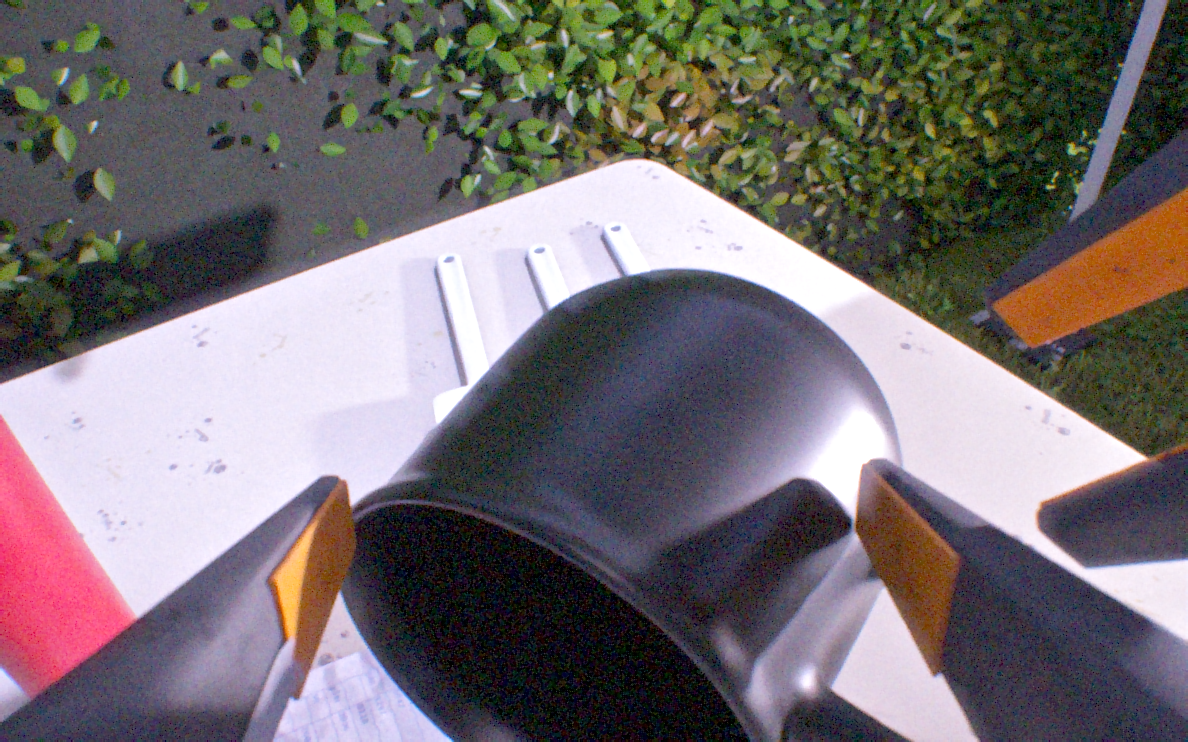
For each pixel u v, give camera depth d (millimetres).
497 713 178
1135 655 77
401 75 945
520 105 1086
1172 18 1706
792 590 127
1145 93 1839
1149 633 81
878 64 1443
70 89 772
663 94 1201
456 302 562
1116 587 376
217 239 952
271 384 517
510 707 180
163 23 797
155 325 964
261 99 894
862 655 358
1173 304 1699
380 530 156
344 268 617
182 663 82
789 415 140
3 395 520
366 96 961
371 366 527
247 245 978
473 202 1128
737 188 1402
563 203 677
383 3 890
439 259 606
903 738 118
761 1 1115
